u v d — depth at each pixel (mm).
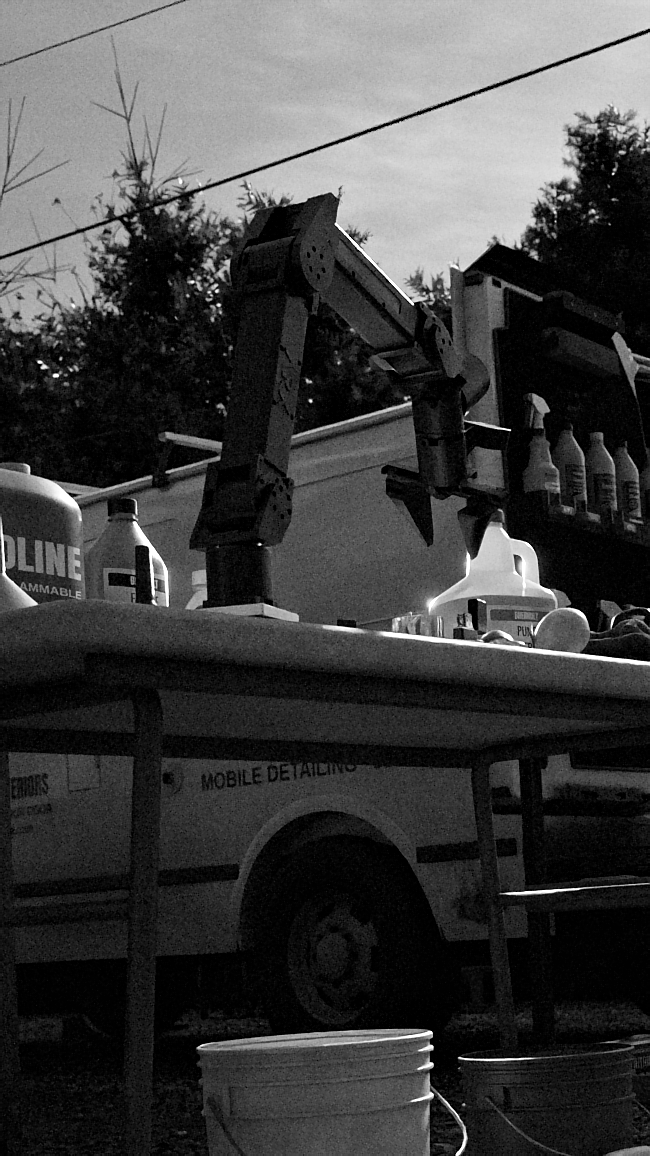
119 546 2324
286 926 6227
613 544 5296
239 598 1867
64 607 1683
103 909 1808
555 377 5123
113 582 2309
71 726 2291
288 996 6207
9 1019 4132
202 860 6474
